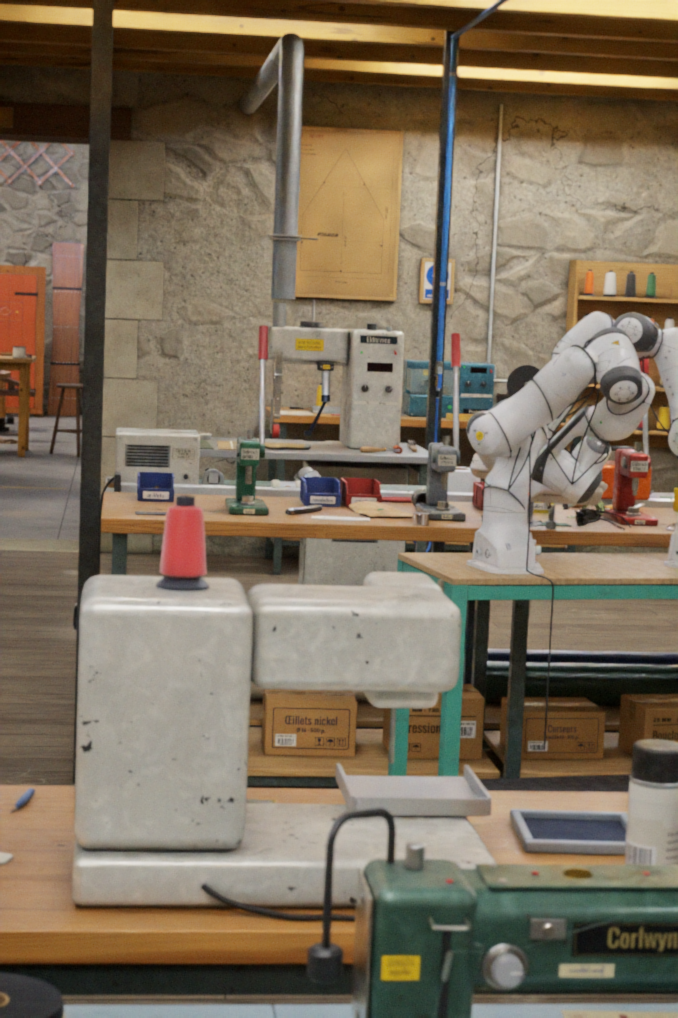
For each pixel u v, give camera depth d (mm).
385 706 2411
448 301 10813
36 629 8345
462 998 1708
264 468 10843
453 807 2439
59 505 12971
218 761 2225
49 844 2457
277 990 2209
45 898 2242
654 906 1727
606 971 1724
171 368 10717
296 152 7825
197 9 8082
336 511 5426
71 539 11297
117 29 9307
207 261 10668
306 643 2240
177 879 2216
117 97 10506
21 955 2134
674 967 1731
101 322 5665
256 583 9901
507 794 2799
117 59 9910
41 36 9271
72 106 10477
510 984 1696
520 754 5294
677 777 2261
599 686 6234
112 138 10522
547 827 2611
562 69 9575
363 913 1735
